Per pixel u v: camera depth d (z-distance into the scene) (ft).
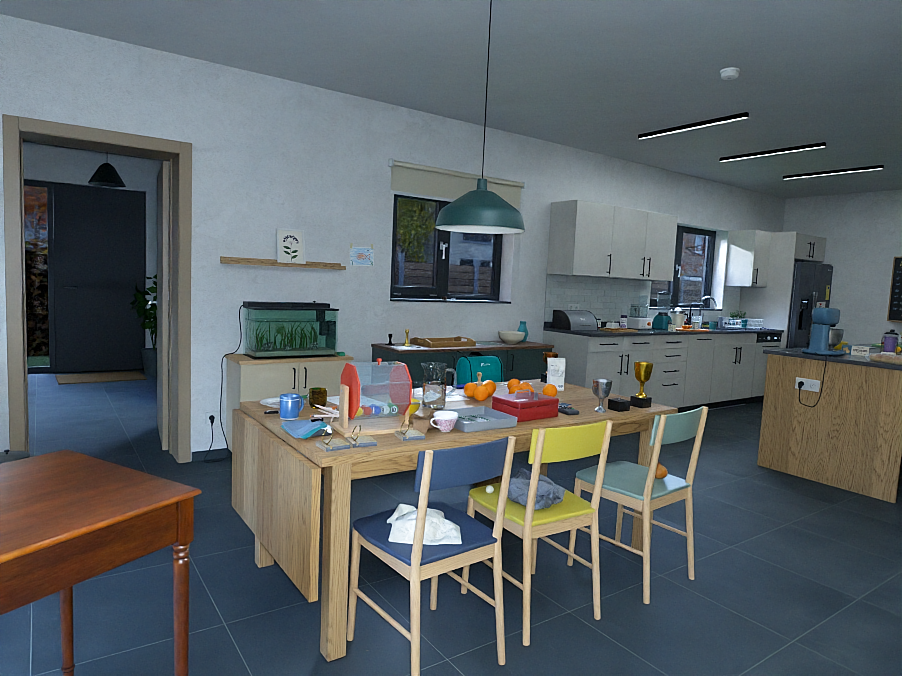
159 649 6.806
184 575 5.101
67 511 4.492
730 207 24.918
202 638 7.055
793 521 11.608
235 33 11.328
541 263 19.127
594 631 7.587
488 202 8.528
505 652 7.071
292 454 6.693
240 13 10.435
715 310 24.958
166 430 14.221
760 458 15.317
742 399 23.703
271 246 14.135
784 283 24.429
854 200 25.083
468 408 8.515
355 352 15.685
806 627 7.872
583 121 16.300
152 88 12.367
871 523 11.666
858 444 13.452
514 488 7.713
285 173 14.144
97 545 4.412
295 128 14.167
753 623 7.921
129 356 25.273
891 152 17.928
